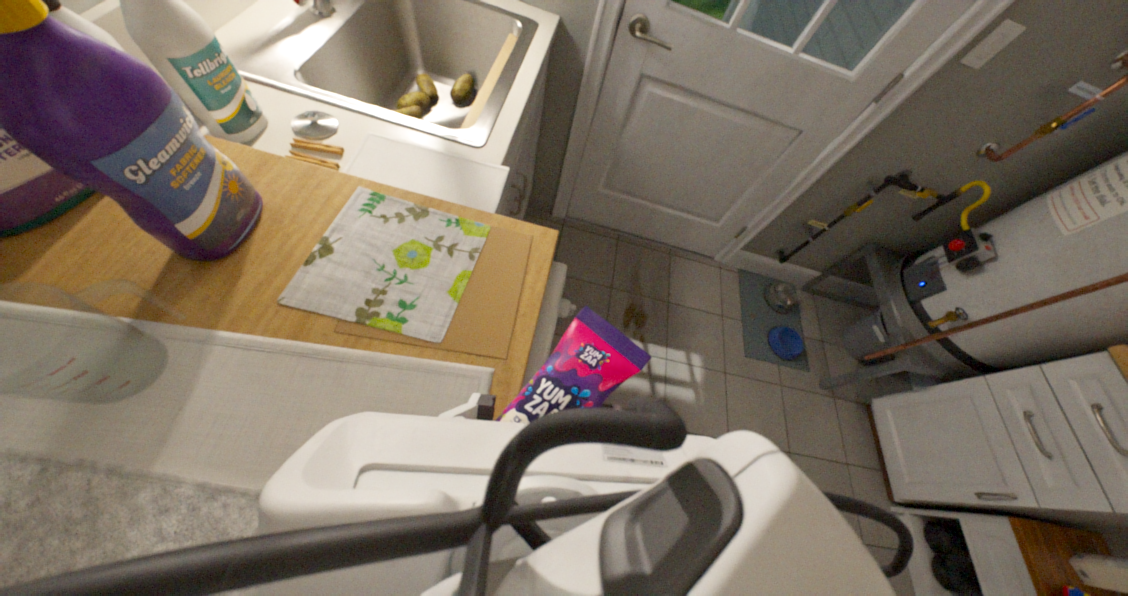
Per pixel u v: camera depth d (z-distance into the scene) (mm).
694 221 1780
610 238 1899
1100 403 1042
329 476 124
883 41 1028
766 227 1741
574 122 1370
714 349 1739
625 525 72
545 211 1871
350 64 877
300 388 370
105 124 273
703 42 1089
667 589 57
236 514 312
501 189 705
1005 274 1215
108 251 384
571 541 75
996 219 1332
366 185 501
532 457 69
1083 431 1055
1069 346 1186
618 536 70
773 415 1653
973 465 1285
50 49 242
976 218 1515
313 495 108
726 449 74
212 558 57
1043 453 1105
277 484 112
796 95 1185
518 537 119
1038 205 1195
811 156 1373
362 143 674
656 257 1918
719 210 1695
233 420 344
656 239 1946
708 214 1728
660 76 1194
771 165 1443
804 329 1944
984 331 1300
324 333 400
